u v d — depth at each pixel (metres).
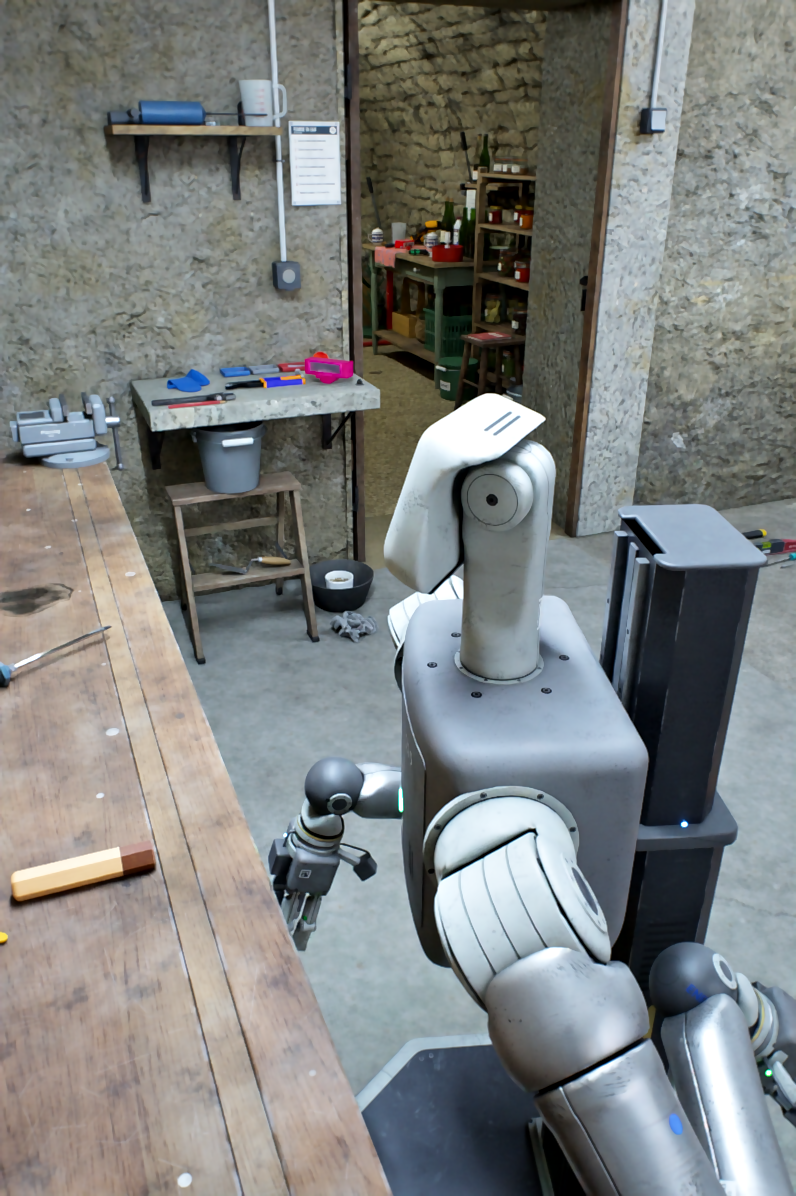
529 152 5.577
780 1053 0.808
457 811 0.719
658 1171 0.565
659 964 0.802
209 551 3.261
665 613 0.759
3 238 2.628
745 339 3.787
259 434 2.823
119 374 2.899
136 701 1.105
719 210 3.493
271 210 2.861
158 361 2.922
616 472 3.764
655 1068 0.599
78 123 2.582
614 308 3.438
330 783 1.105
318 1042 0.688
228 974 0.745
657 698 0.793
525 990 0.605
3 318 2.710
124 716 1.077
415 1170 1.219
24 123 2.531
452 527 0.759
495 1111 1.293
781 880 2.057
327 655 2.946
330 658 2.929
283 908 1.171
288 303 3.002
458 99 6.017
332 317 3.080
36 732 1.046
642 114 3.150
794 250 3.696
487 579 0.781
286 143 2.805
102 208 2.692
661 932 0.893
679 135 3.294
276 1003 0.719
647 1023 0.618
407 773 0.847
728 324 3.719
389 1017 1.732
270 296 2.968
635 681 0.808
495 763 0.710
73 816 0.917
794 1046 0.803
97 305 2.791
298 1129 0.628
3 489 1.768
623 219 3.300
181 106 2.473
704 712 0.797
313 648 2.987
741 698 2.728
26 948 0.767
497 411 0.756
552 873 0.631
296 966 0.751
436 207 6.873
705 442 3.933
